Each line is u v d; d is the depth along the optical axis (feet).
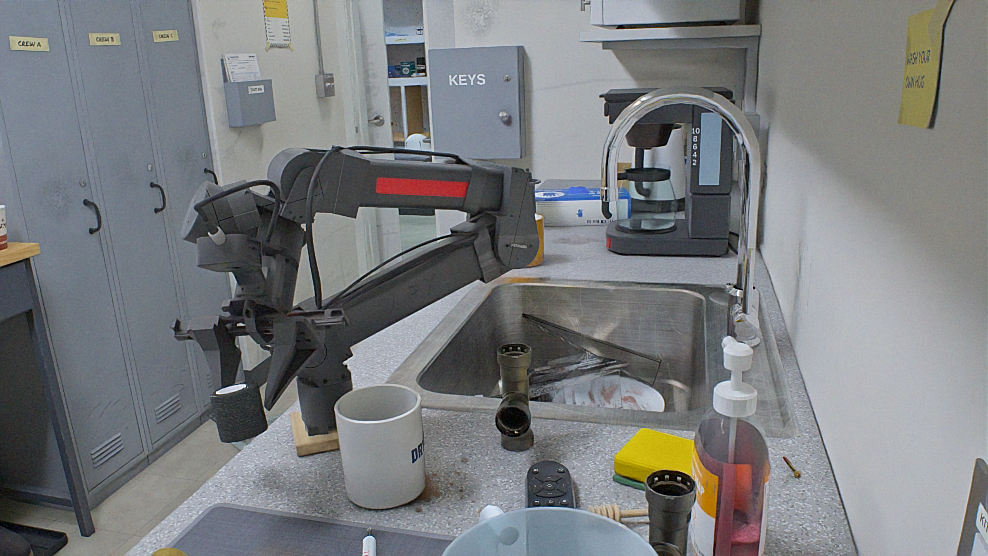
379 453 2.156
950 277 1.368
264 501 2.293
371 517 2.195
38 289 6.603
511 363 2.439
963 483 1.253
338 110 12.097
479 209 2.711
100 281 7.343
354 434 2.149
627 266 4.668
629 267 4.645
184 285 8.630
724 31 5.398
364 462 2.169
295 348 2.280
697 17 5.598
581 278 4.458
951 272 1.363
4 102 6.165
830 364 2.477
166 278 8.316
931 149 1.501
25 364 6.865
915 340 1.566
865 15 2.114
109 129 7.374
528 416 2.361
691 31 5.458
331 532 2.106
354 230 12.867
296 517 2.182
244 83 9.143
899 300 1.699
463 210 2.678
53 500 6.869
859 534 1.960
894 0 1.803
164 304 8.298
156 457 8.282
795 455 2.428
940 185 1.440
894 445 1.684
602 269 4.625
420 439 2.254
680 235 4.862
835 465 2.317
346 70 12.068
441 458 2.511
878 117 1.945
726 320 3.652
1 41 6.099
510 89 7.573
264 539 2.082
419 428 2.240
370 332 2.600
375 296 2.578
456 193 2.644
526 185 2.717
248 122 9.268
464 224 2.833
